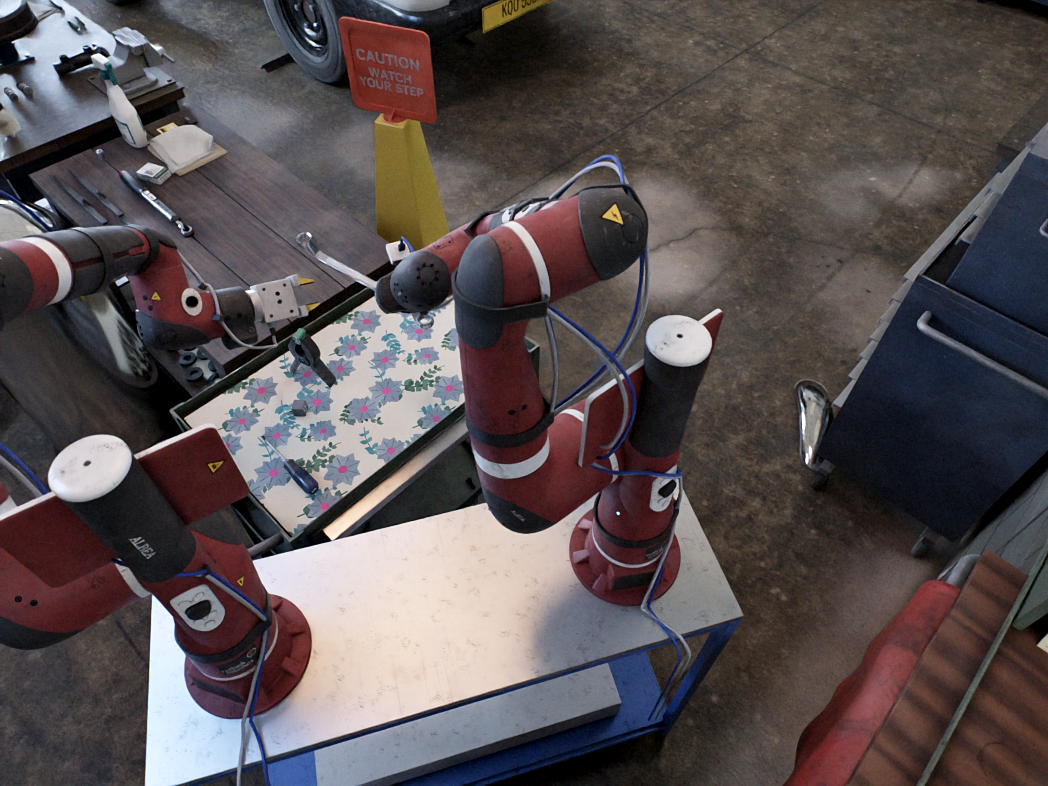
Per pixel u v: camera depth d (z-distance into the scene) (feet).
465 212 11.186
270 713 3.905
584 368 9.238
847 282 10.310
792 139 12.568
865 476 7.552
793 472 8.301
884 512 7.991
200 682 3.831
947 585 4.421
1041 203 5.019
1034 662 3.685
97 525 2.636
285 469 4.934
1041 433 5.886
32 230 6.308
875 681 4.116
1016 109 13.282
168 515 2.880
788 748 6.477
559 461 3.451
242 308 4.190
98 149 7.292
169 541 2.909
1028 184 5.009
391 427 5.214
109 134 7.637
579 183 11.691
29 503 2.638
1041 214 5.059
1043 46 14.819
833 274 10.412
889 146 12.473
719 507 8.002
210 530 3.409
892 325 6.293
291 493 4.863
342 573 4.411
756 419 8.767
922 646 4.172
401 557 4.482
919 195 11.613
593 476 3.540
